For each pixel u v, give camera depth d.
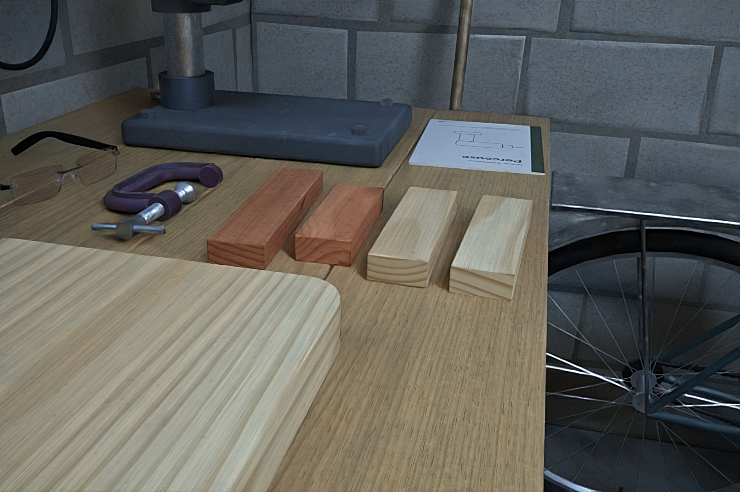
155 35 1.215
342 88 1.607
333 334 0.421
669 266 1.587
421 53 1.537
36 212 0.648
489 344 0.457
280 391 0.342
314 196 0.682
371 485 0.338
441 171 0.786
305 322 0.402
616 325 1.670
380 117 0.871
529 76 1.503
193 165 0.727
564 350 1.726
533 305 0.506
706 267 1.573
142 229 0.580
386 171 0.781
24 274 0.449
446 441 0.369
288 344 0.381
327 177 0.758
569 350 1.723
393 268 0.527
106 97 1.096
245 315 0.408
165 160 0.800
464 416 0.388
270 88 1.645
